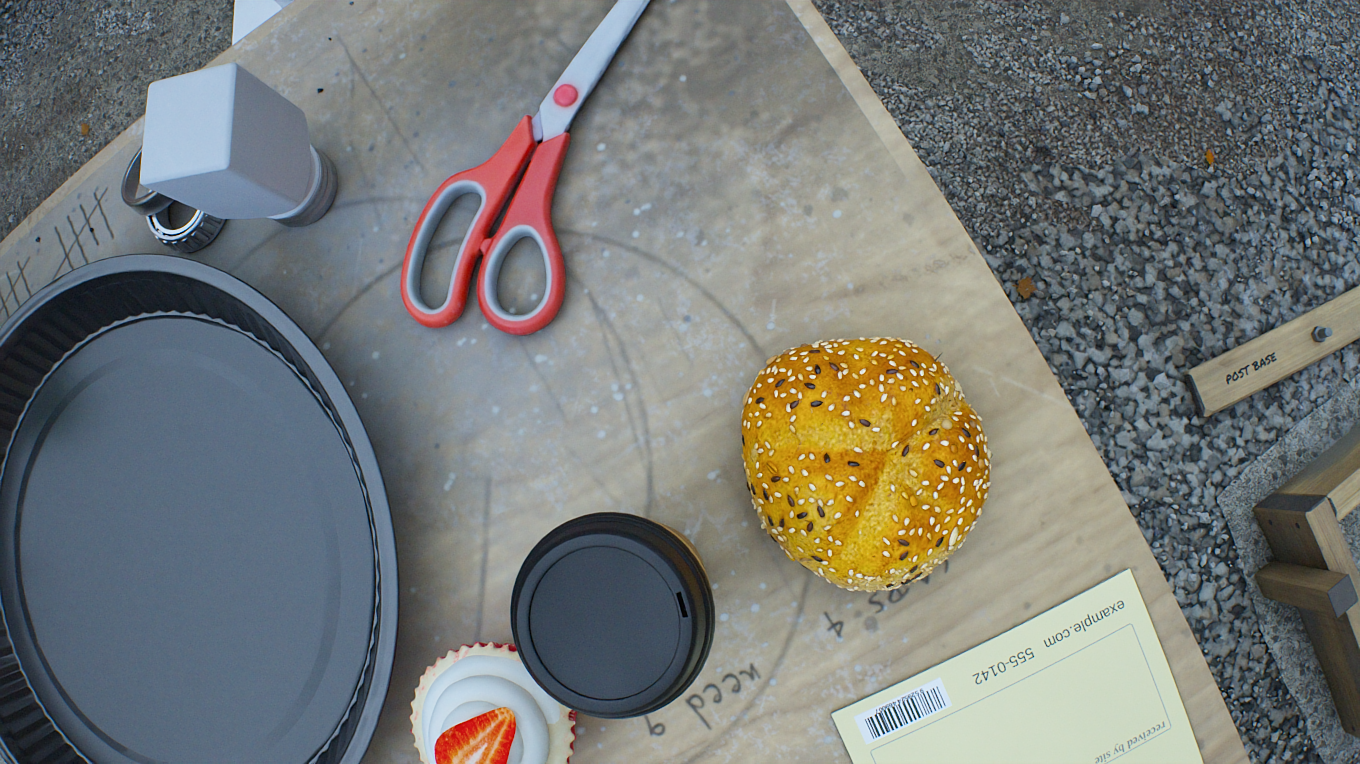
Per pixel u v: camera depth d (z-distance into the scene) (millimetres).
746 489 373
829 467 320
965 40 1138
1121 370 1078
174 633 402
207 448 407
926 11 1148
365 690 366
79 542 414
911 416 319
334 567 393
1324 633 957
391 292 402
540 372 389
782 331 376
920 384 322
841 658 362
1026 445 358
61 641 412
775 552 369
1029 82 1119
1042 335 1096
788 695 364
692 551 301
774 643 366
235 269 414
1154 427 1068
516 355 391
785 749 362
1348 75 1052
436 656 386
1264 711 1010
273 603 396
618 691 269
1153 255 1085
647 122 391
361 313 403
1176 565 1051
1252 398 1052
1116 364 1082
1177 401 1066
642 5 390
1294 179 1061
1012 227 1115
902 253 371
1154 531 1057
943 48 1141
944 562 359
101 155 434
